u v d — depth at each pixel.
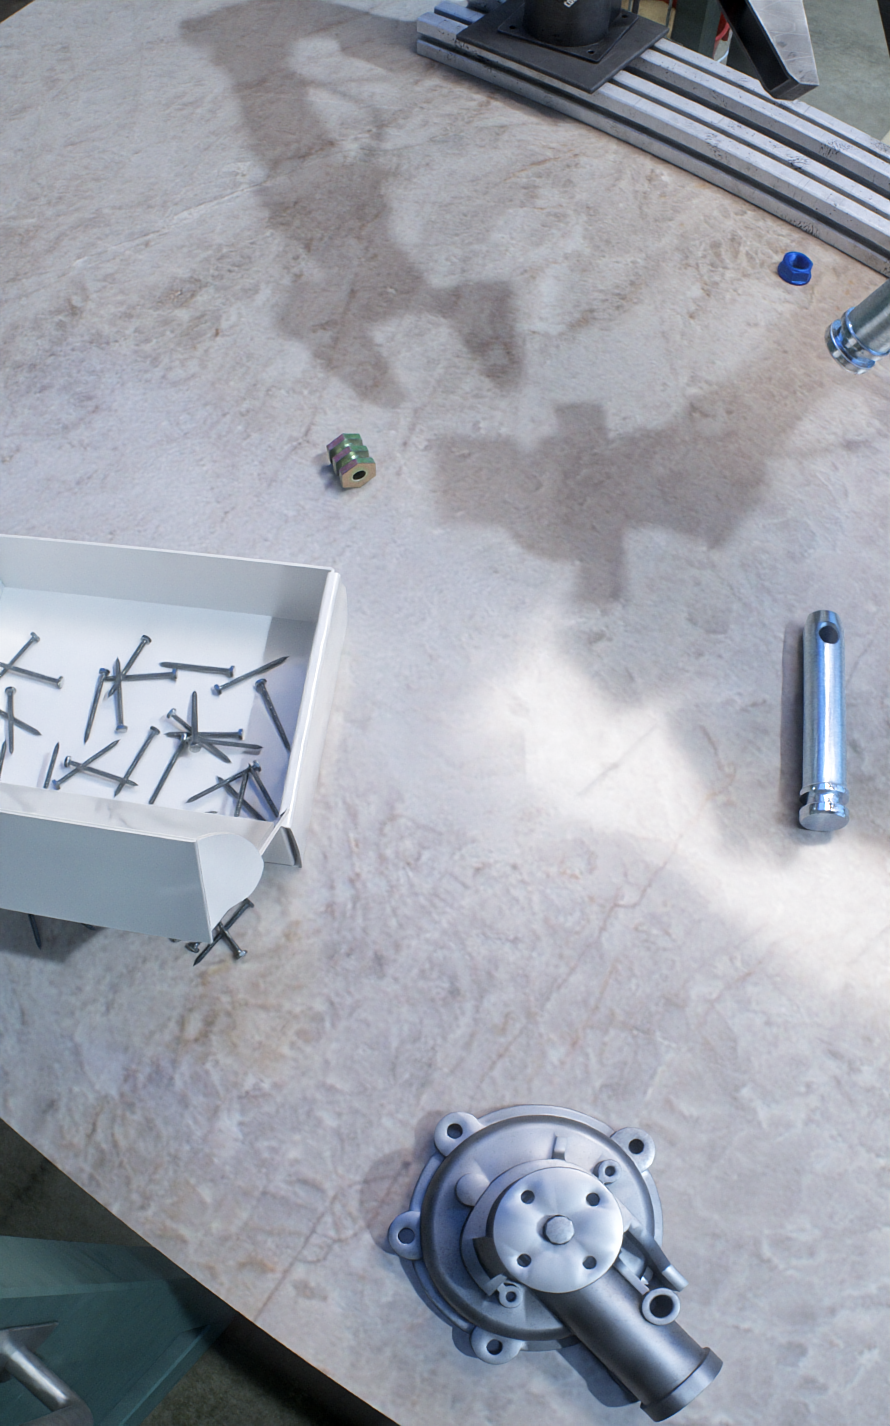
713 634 0.718
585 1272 0.481
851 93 2.132
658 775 0.681
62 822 0.407
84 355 0.791
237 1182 0.586
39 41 0.951
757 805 0.676
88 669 0.694
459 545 0.736
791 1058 0.620
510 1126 0.575
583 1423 0.542
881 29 2.250
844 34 2.227
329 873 0.653
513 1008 0.628
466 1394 0.547
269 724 0.684
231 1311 1.167
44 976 0.624
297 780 0.605
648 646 0.713
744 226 0.861
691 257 0.843
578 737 0.689
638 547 0.740
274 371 0.787
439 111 0.904
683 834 0.668
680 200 0.869
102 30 0.956
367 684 0.698
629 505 0.752
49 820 0.407
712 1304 0.568
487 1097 0.609
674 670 0.707
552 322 0.811
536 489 0.754
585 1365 0.555
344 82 0.919
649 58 0.887
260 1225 0.578
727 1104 0.610
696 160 0.869
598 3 0.839
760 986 0.635
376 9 0.968
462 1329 0.552
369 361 0.792
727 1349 0.558
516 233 0.846
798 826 0.672
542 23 0.859
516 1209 0.491
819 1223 0.585
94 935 0.634
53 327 0.801
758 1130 0.604
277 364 0.789
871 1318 0.564
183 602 0.708
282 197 0.857
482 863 0.658
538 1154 0.569
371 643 0.708
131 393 0.778
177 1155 0.590
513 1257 0.483
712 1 1.414
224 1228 0.577
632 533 0.744
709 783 0.680
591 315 0.815
